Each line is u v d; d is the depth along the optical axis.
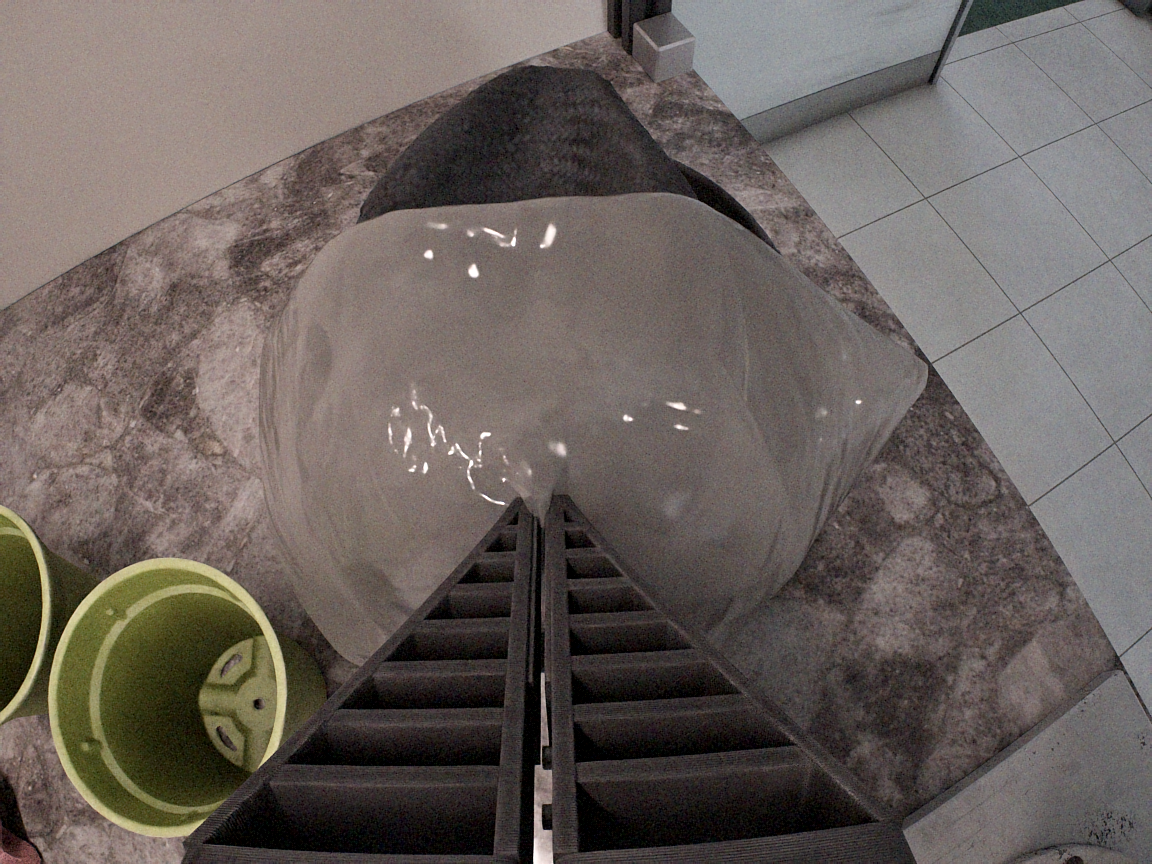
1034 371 1.201
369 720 0.095
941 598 0.297
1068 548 1.082
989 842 0.244
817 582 0.303
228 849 0.073
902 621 0.295
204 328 0.367
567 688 0.100
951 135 1.411
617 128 0.247
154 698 0.264
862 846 0.071
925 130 1.418
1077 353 1.210
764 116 1.330
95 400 0.355
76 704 0.224
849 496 0.316
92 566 0.322
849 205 1.349
